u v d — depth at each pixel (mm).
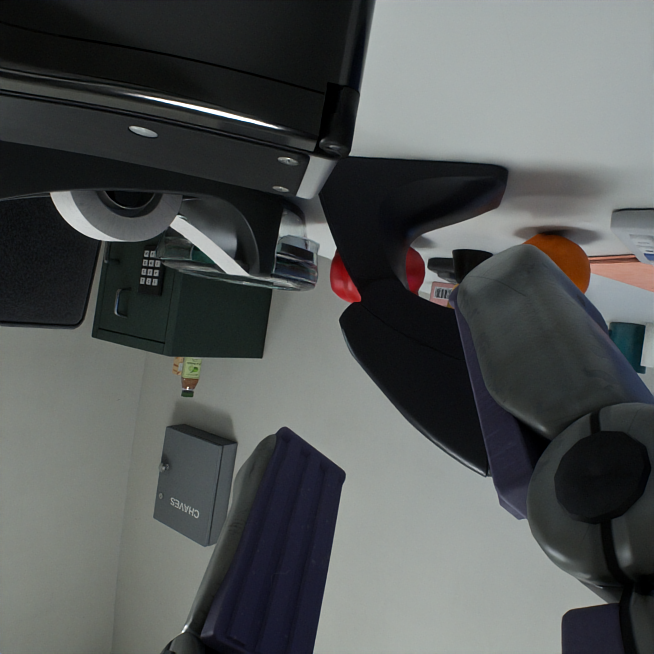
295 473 79
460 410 216
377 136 213
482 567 1228
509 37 129
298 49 60
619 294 573
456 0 117
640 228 249
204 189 217
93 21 55
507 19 121
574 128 176
